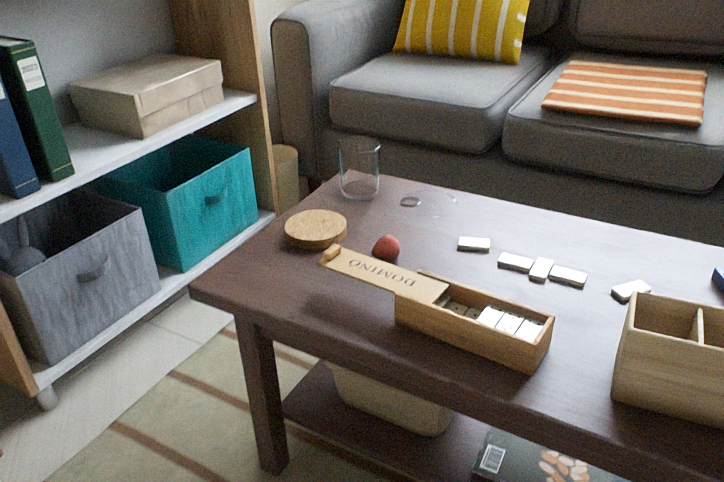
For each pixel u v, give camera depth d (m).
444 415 0.986
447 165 1.663
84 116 1.382
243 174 1.606
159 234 1.474
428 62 1.814
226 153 1.649
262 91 1.567
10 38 1.076
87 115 1.375
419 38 1.834
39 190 1.126
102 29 1.432
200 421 1.223
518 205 1.050
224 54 1.561
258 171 1.702
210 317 1.512
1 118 1.035
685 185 1.354
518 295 0.836
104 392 1.307
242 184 1.613
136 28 1.512
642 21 1.713
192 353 1.390
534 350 0.685
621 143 1.374
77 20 1.373
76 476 1.121
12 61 1.033
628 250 0.921
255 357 0.955
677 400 0.638
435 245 0.950
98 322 1.307
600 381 0.696
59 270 1.192
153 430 1.205
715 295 0.823
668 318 0.672
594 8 1.766
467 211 1.038
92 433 1.214
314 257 0.932
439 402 0.804
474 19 1.740
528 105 1.510
